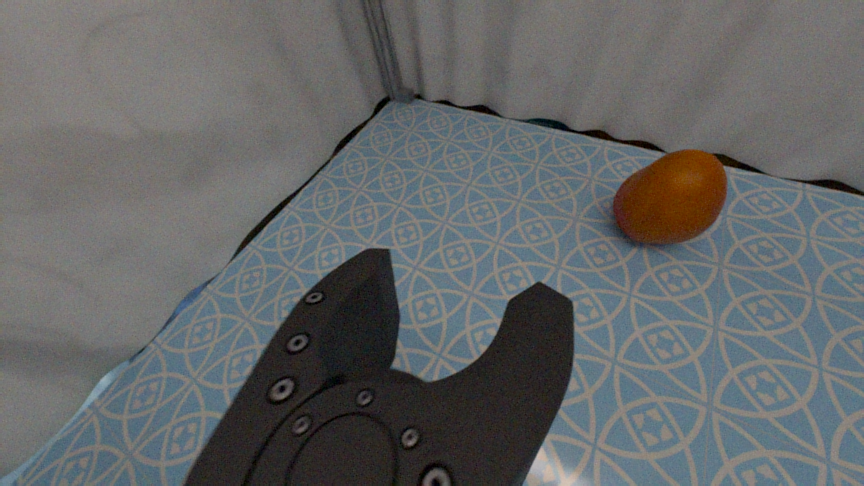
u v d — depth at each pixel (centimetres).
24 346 33.4
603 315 38.3
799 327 34.7
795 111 40.8
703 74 42.5
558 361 8.7
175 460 35.2
